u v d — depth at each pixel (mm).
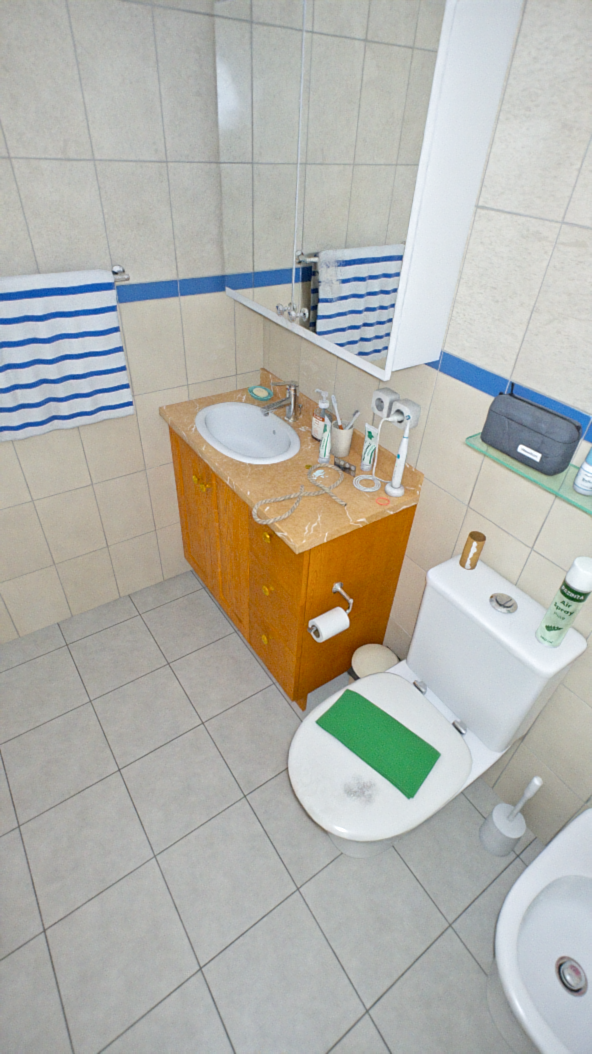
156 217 1524
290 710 1884
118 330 1557
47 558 1941
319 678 1811
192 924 1384
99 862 1482
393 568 1680
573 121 901
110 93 1315
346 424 1648
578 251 958
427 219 1041
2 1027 1221
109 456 1857
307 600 1484
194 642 2098
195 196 1554
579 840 1226
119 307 1602
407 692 1441
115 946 1341
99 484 1896
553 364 1064
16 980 1284
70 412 1608
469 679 1337
